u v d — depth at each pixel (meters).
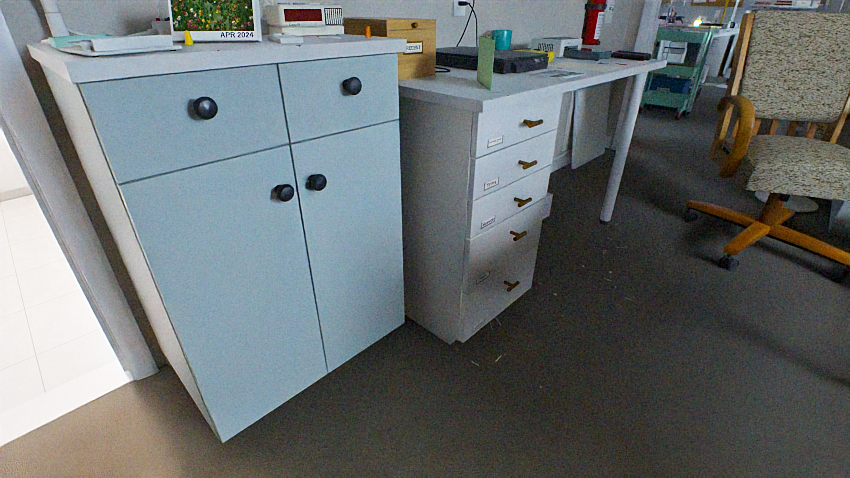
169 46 0.580
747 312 1.409
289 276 0.860
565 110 2.466
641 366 1.191
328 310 0.981
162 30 0.785
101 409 1.034
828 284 1.560
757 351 1.245
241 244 0.754
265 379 0.911
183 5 0.690
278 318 0.878
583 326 1.341
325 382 1.128
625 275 1.601
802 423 1.022
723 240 1.857
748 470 0.916
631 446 0.970
